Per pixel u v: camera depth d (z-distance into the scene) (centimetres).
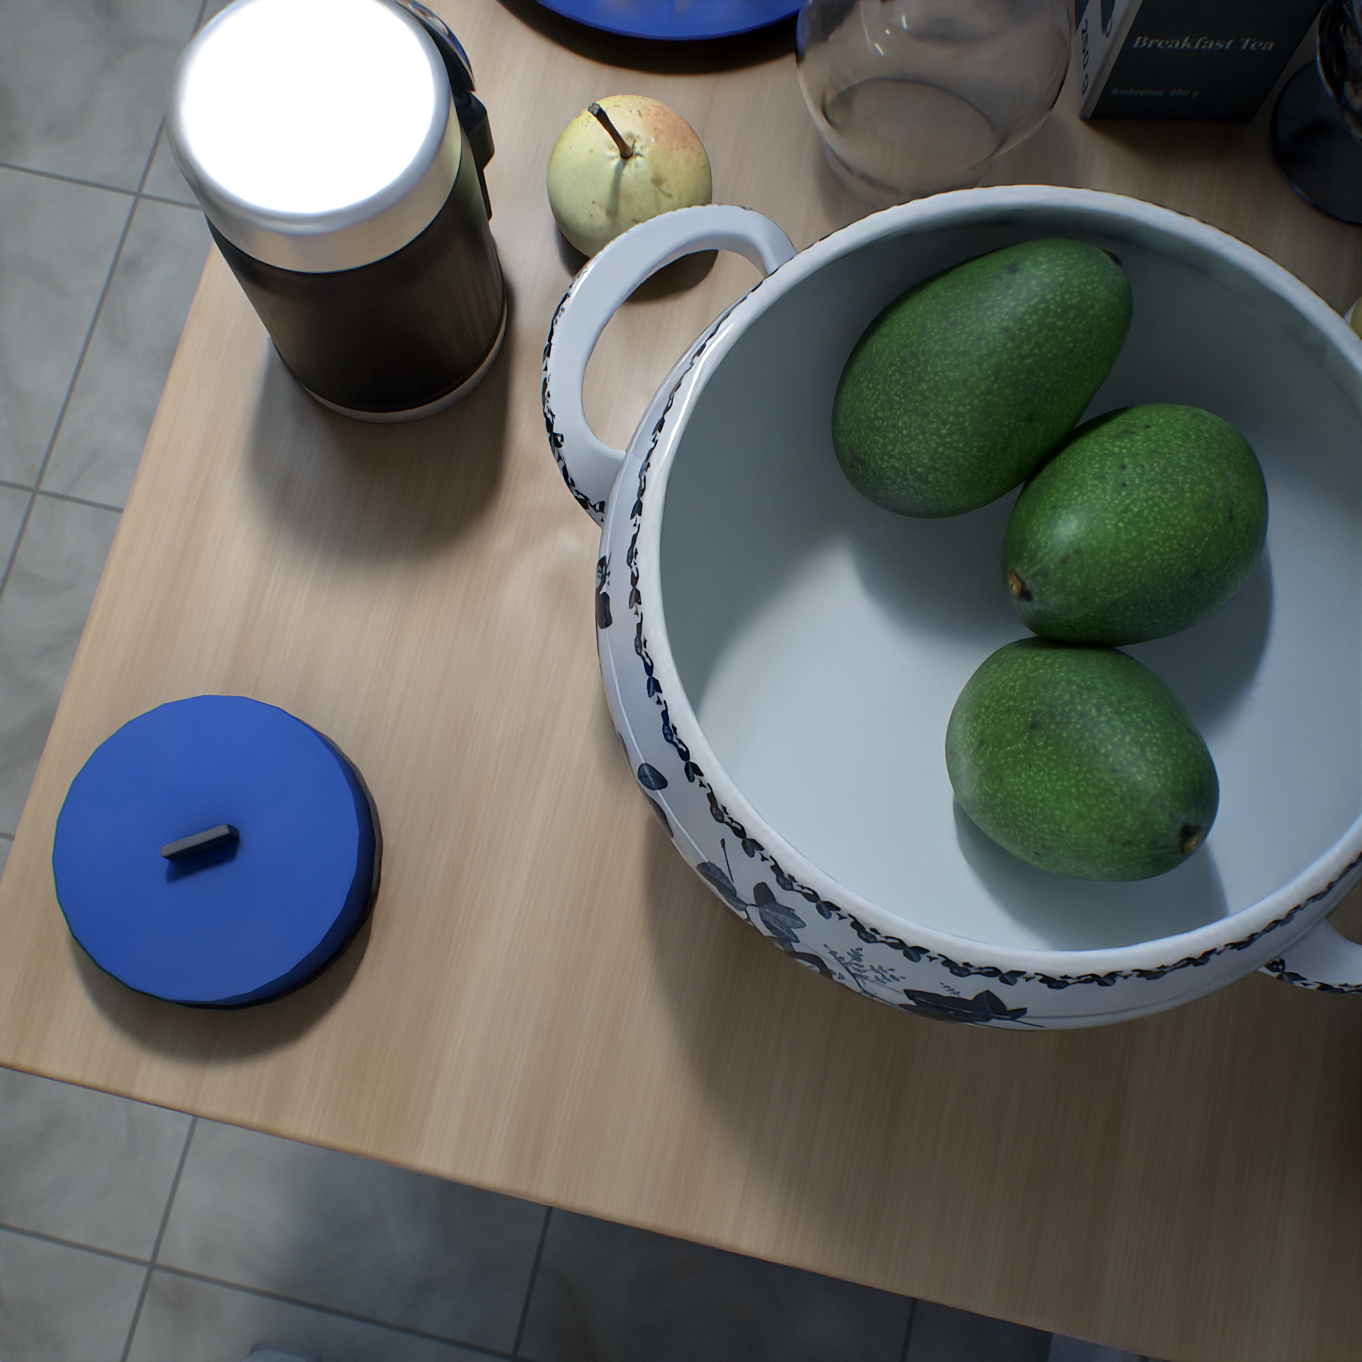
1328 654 46.5
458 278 50.4
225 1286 121.7
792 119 60.4
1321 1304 50.7
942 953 37.9
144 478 57.2
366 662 55.6
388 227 45.2
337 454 57.4
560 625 55.9
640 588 39.9
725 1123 52.0
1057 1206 51.4
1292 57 60.9
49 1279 121.9
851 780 48.3
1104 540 41.6
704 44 61.1
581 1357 120.5
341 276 46.7
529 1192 51.6
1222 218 59.4
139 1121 124.5
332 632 55.9
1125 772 39.5
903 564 50.3
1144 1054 52.5
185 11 147.0
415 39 45.1
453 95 50.6
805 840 46.5
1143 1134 51.9
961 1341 120.7
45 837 54.2
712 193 59.7
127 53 146.1
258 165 44.2
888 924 38.0
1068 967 37.7
